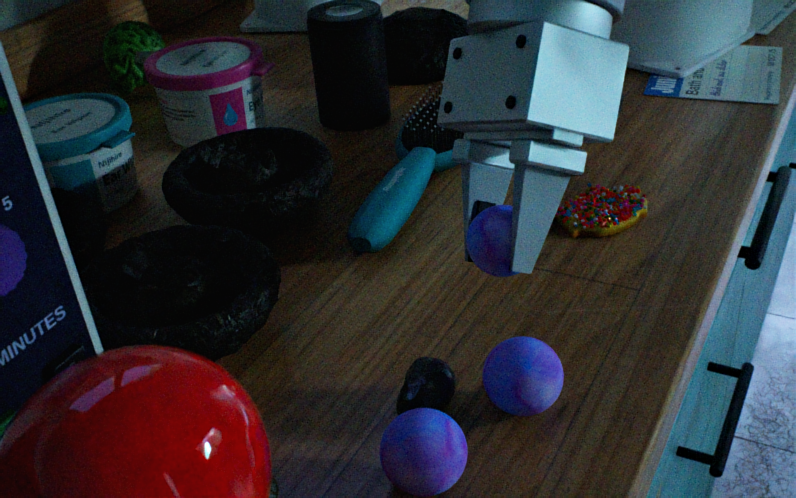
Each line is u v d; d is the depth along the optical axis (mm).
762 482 1506
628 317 459
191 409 220
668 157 604
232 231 480
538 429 396
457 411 410
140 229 573
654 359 430
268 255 459
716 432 1192
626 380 419
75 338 366
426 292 491
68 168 561
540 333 454
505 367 386
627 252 510
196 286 437
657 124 648
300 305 489
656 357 432
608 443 386
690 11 708
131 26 760
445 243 532
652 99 686
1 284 305
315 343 460
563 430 395
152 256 481
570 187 579
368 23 637
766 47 756
